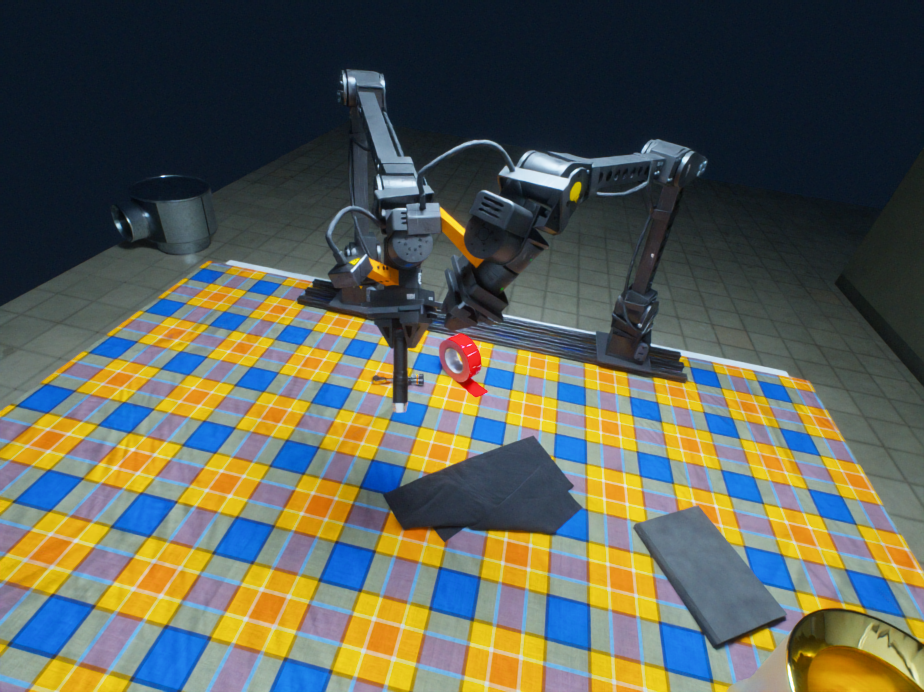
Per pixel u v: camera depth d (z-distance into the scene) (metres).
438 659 0.688
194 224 2.741
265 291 1.381
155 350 1.134
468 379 1.175
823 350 2.795
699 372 1.302
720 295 3.198
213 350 1.157
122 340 1.149
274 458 0.930
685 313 2.958
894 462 2.123
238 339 1.199
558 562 0.825
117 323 2.291
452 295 0.640
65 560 0.739
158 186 2.747
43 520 0.784
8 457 0.868
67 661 0.638
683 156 0.842
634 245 3.697
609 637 0.737
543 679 0.682
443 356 1.165
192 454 0.916
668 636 0.748
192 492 0.853
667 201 0.987
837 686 0.630
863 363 2.731
